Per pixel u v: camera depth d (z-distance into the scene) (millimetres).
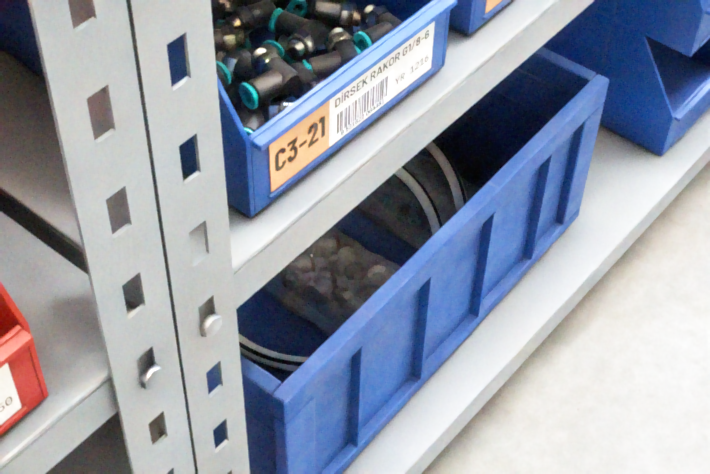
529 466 1079
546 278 1066
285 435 799
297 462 837
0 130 625
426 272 860
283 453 817
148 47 433
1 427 496
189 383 582
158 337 538
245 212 584
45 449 518
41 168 608
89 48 409
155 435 636
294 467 837
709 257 1246
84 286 559
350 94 596
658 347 1169
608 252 1087
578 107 960
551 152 954
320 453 888
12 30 639
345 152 620
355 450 923
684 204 1295
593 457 1087
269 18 644
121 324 509
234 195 582
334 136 605
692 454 1091
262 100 578
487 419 1111
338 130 605
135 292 544
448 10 619
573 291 1057
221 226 533
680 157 1170
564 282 1063
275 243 587
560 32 1157
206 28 454
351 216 1097
